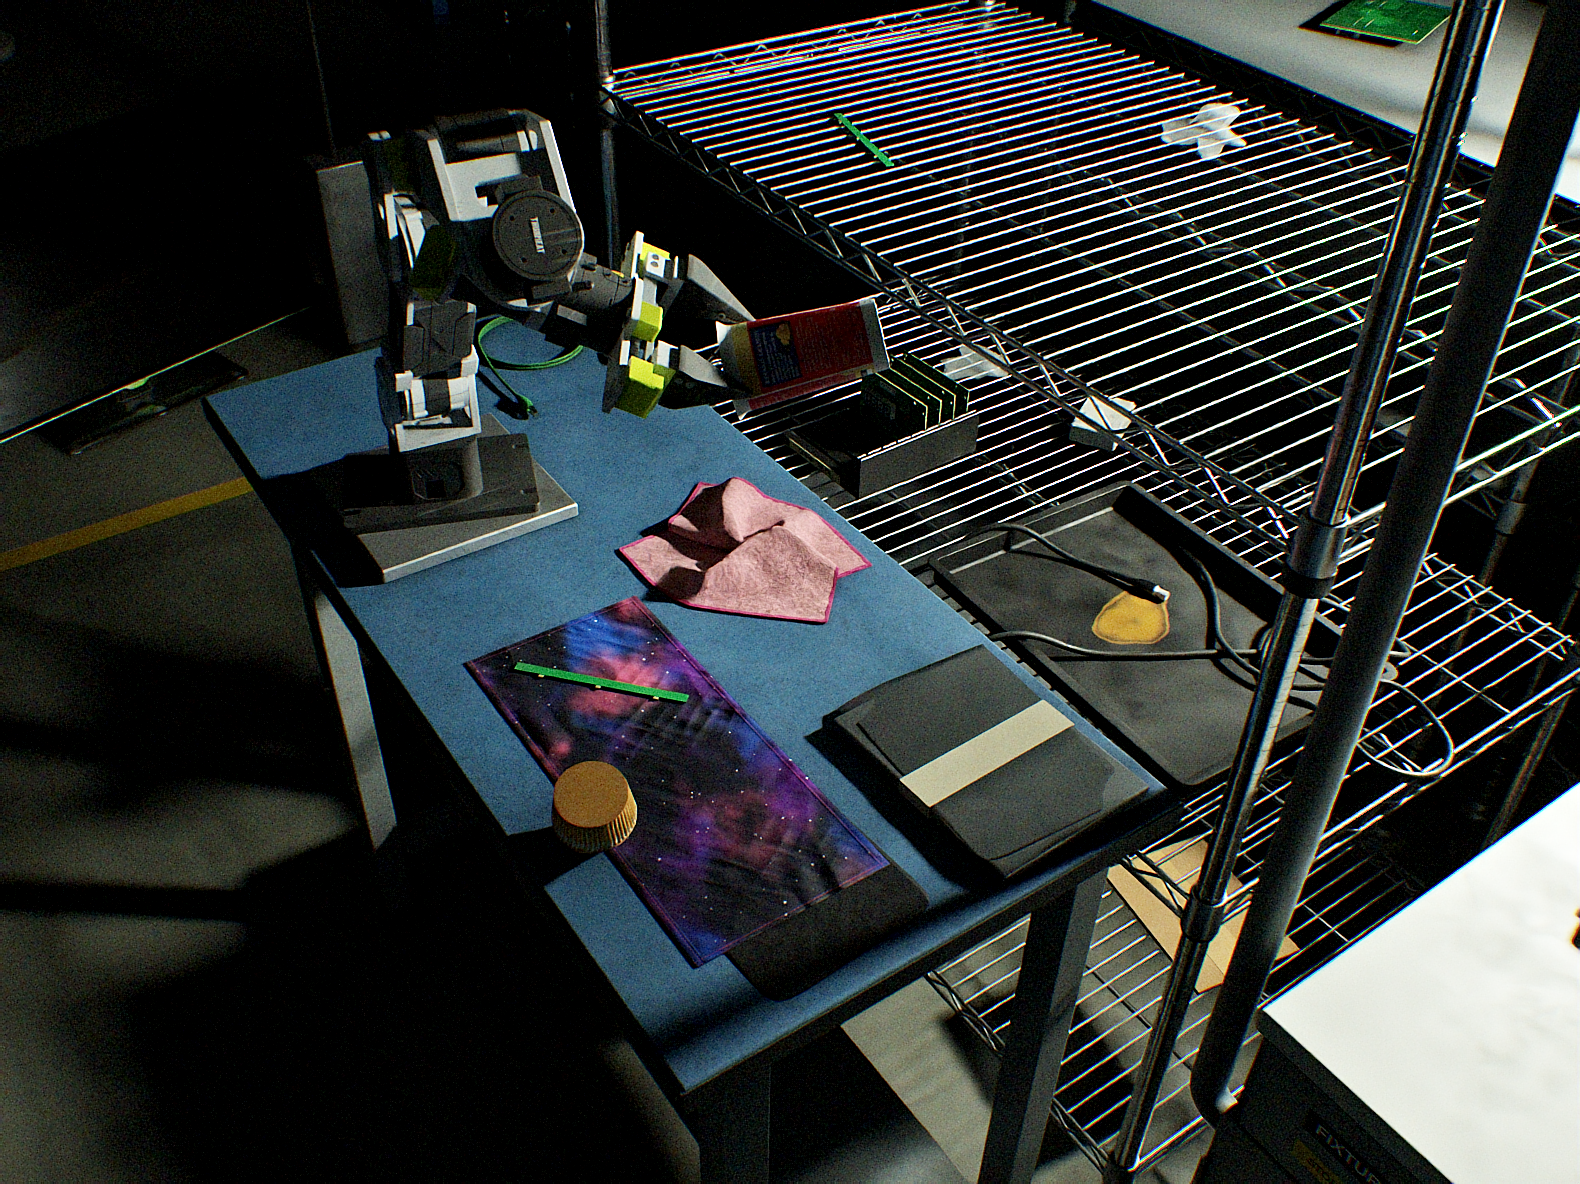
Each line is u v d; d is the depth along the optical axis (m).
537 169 0.908
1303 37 1.894
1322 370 1.899
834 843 1.060
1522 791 1.605
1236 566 1.557
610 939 0.991
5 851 2.146
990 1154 1.438
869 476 1.675
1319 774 1.008
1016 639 1.448
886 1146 1.531
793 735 1.150
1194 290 2.073
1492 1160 0.997
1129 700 1.418
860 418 1.800
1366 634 0.928
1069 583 1.562
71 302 2.934
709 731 1.150
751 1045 0.927
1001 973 2.009
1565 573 2.752
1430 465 0.844
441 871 2.135
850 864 1.045
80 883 2.102
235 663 2.487
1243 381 2.771
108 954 2.004
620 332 0.950
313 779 2.276
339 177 3.126
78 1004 1.938
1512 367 1.917
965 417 1.728
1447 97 0.791
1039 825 1.063
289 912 2.069
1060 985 1.233
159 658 2.493
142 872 2.121
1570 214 4.089
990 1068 1.890
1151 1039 1.362
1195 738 1.378
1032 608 1.528
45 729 2.351
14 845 2.156
